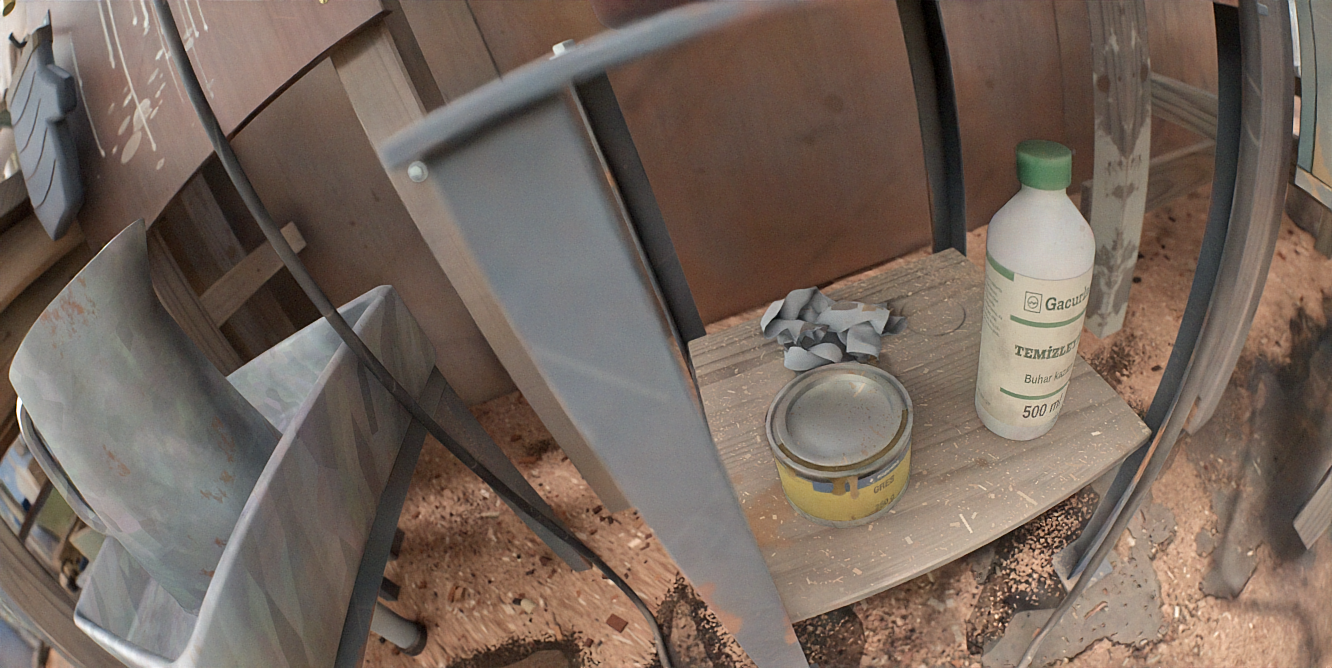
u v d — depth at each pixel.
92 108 0.191
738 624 0.205
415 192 0.347
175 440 0.167
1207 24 0.477
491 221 0.089
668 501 0.141
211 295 0.442
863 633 0.385
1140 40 0.273
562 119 0.080
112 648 0.092
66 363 0.106
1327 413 0.172
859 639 0.382
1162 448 0.143
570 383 0.112
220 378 0.226
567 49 0.200
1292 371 0.258
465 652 0.488
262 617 0.131
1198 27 0.492
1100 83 0.348
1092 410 0.256
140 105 0.219
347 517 0.212
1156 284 0.514
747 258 0.784
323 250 0.679
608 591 0.507
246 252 0.650
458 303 0.770
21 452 0.939
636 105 0.630
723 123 0.658
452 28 0.533
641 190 0.414
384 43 0.277
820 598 0.248
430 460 0.806
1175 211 0.607
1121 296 0.468
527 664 0.463
